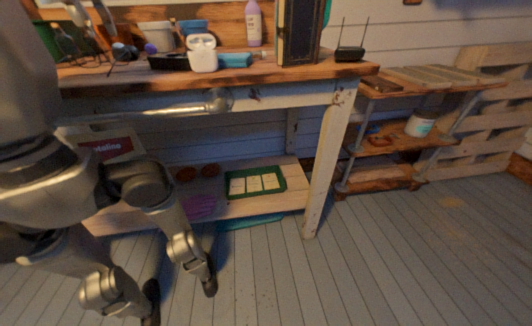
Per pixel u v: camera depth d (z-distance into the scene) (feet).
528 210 3.411
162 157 3.675
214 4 2.284
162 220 1.601
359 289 2.533
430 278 2.607
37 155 0.872
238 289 2.584
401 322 2.250
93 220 2.643
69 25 1.931
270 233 3.231
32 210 0.912
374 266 2.755
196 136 3.480
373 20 2.673
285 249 3.001
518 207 3.469
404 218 3.371
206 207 2.692
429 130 3.093
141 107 1.398
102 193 1.088
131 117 1.229
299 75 1.293
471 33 2.970
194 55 1.220
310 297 2.481
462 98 3.147
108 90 1.191
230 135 3.566
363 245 3.008
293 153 3.750
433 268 2.706
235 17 2.391
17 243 1.021
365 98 3.452
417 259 2.811
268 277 2.689
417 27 2.809
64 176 0.934
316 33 1.256
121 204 2.856
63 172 0.955
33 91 0.716
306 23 1.200
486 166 3.979
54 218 0.984
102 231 2.498
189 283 2.664
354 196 3.814
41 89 0.749
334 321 2.280
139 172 1.218
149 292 2.487
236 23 2.414
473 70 2.959
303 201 2.778
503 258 2.779
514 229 3.132
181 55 1.409
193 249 1.874
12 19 0.671
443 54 3.124
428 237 3.075
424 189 3.896
